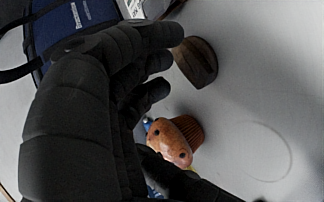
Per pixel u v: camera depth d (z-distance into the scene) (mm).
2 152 247
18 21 91
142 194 51
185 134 154
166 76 189
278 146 62
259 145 82
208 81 96
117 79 64
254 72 65
